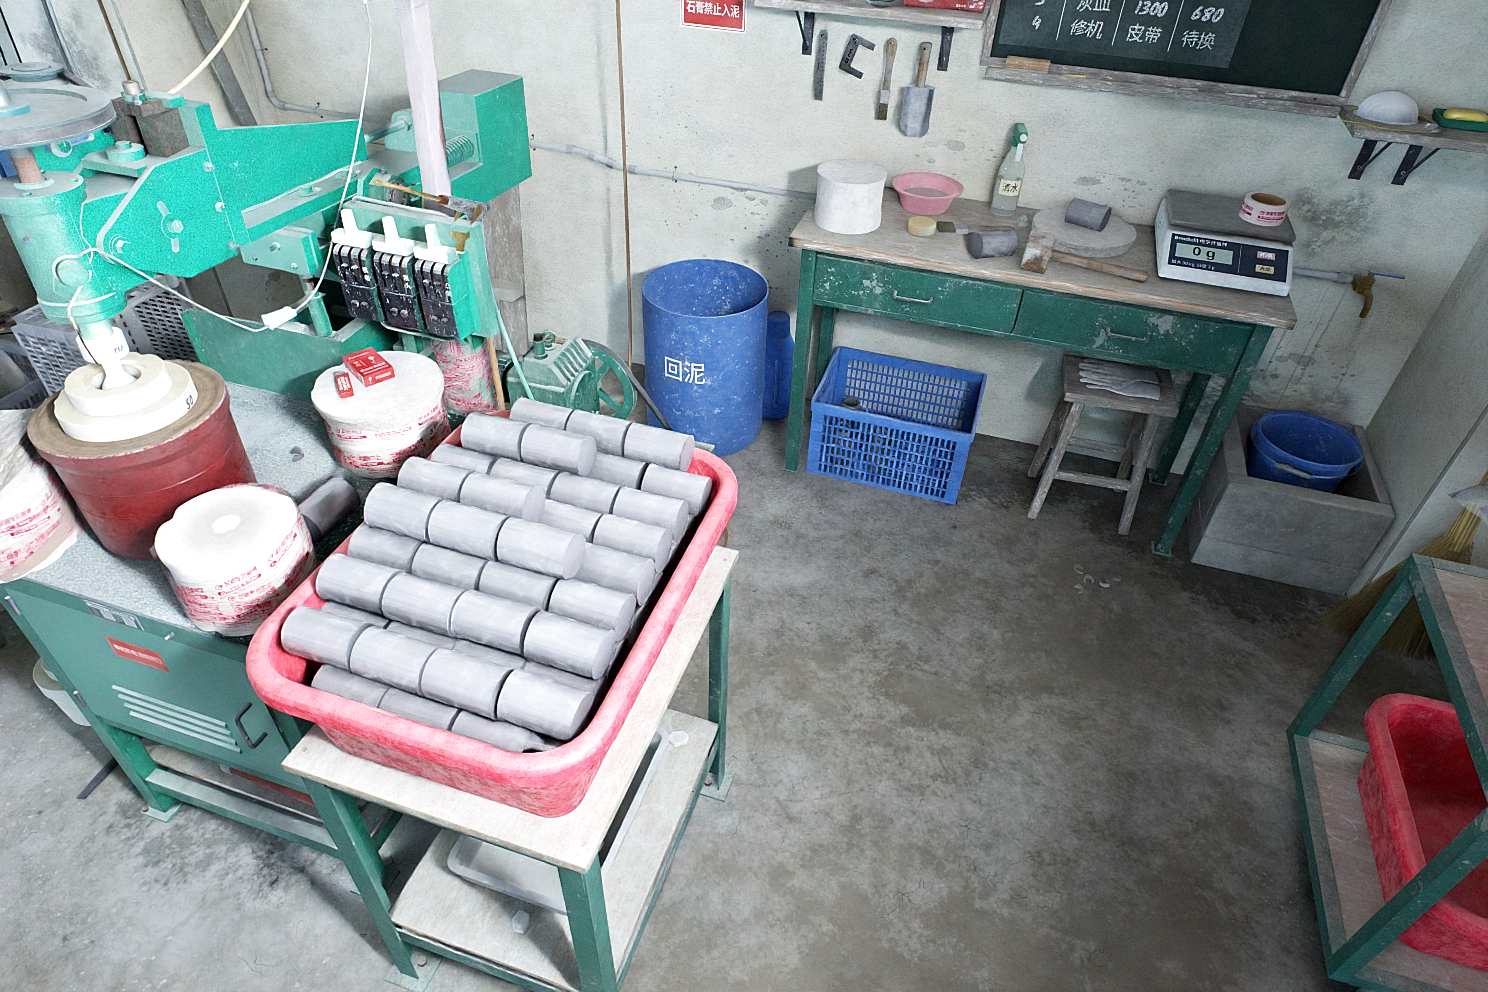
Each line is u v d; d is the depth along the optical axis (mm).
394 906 1571
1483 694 1385
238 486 1368
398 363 1648
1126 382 2492
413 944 1571
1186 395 2702
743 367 2747
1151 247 2380
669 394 2797
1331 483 2475
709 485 1409
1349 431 2544
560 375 2048
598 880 1233
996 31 2320
